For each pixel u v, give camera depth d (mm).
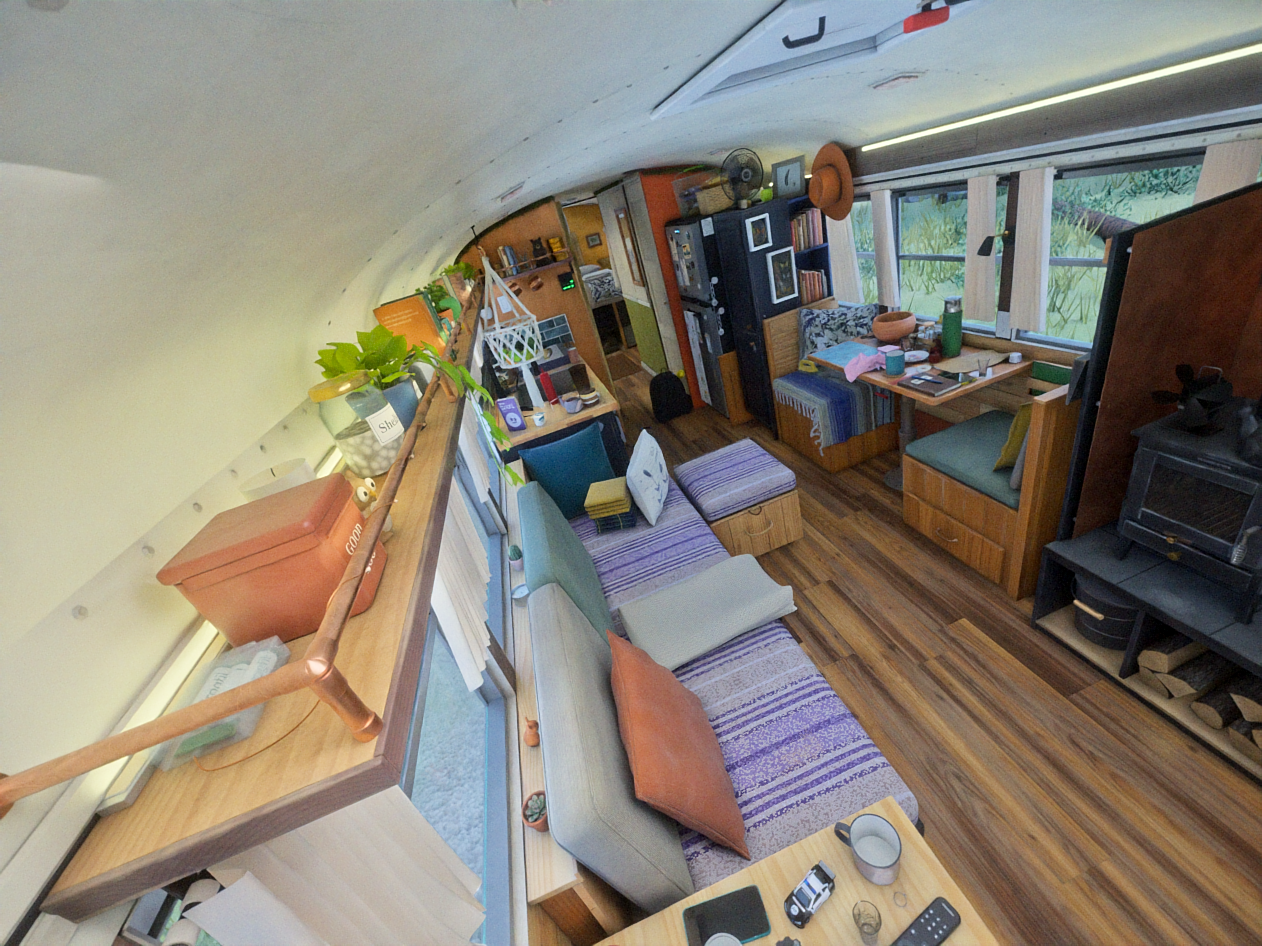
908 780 1543
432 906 527
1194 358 1431
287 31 189
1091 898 1223
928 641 1931
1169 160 1506
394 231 777
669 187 3683
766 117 2193
